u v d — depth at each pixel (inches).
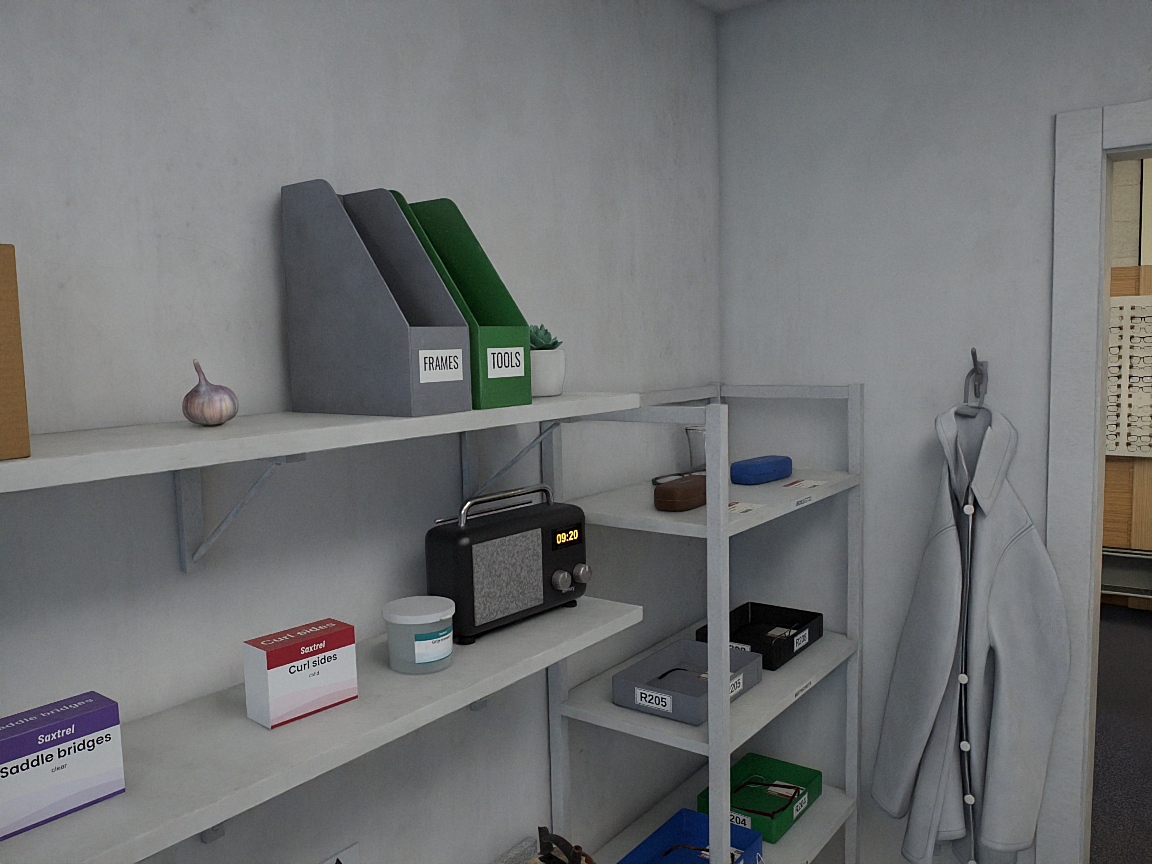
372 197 43.98
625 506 59.96
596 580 66.21
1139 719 163.30
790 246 75.61
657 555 72.97
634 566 70.27
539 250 59.54
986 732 65.54
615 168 66.19
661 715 58.47
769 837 67.40
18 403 26.61
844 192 72.48
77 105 35.87
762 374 78.18
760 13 75.29
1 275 26.10
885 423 72.21
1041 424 65.41
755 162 76.78
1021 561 64.68
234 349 41.94
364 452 48.38
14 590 34.69
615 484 67.73
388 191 43.31
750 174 77.16
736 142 77.65
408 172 50.12
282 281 43.88
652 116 69.95
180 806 31.12
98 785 31.43
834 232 73.27
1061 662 63.90
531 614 50.63
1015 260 65.45
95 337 36.82
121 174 37.40
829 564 76.09
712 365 79.20
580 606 53.84
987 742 65.55
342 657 39.80
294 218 42.01
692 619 78.05
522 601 49.45
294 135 44.09
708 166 77.34
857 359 73.10
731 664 65.65
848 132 71.84
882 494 72.87
